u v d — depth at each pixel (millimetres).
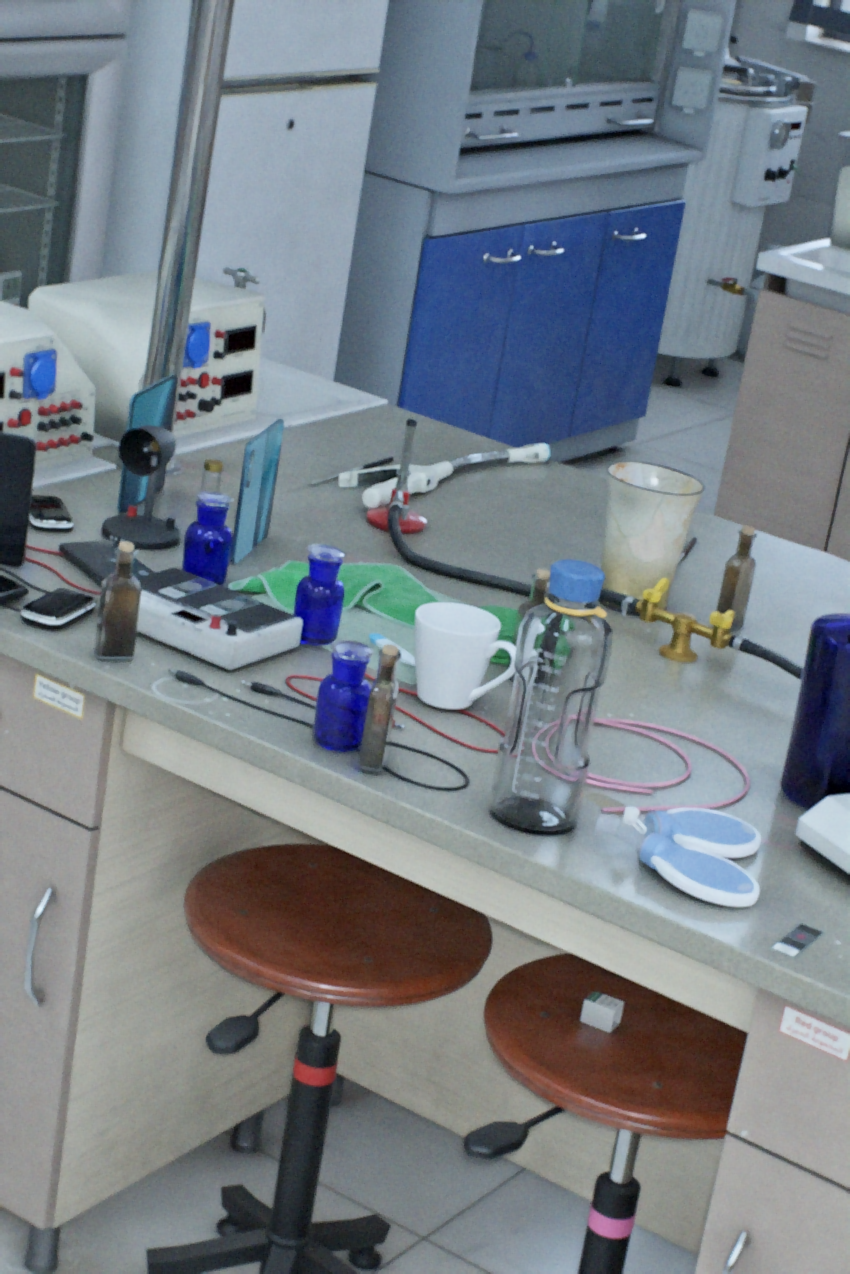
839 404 5597
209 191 5349
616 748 2912
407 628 3161
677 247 7698
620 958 2654
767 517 5753
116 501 3439
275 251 5602
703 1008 2609
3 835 3076
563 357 6632
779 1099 2539
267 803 2879
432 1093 3456
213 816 3191
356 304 6101
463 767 2798
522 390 6516
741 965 2496
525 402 6548
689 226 7672
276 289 5649
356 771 2745
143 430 3292
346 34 5559
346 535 3453
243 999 3390
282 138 5493
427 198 5927
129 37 5317
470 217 6070
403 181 5955
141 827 3071
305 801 2847
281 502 3541
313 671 2988
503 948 3338
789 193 7799
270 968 2954
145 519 3324
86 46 5102
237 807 3229
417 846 2772
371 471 3669
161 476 3497
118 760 2990
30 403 3449
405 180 5950
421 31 5842
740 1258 2585
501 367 6396
